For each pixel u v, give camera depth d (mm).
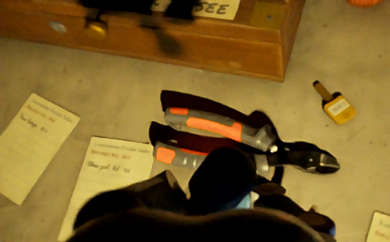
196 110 469
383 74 464
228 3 422
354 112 447
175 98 511
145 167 481
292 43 493
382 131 440
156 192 123
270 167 441
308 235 88
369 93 459
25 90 568
